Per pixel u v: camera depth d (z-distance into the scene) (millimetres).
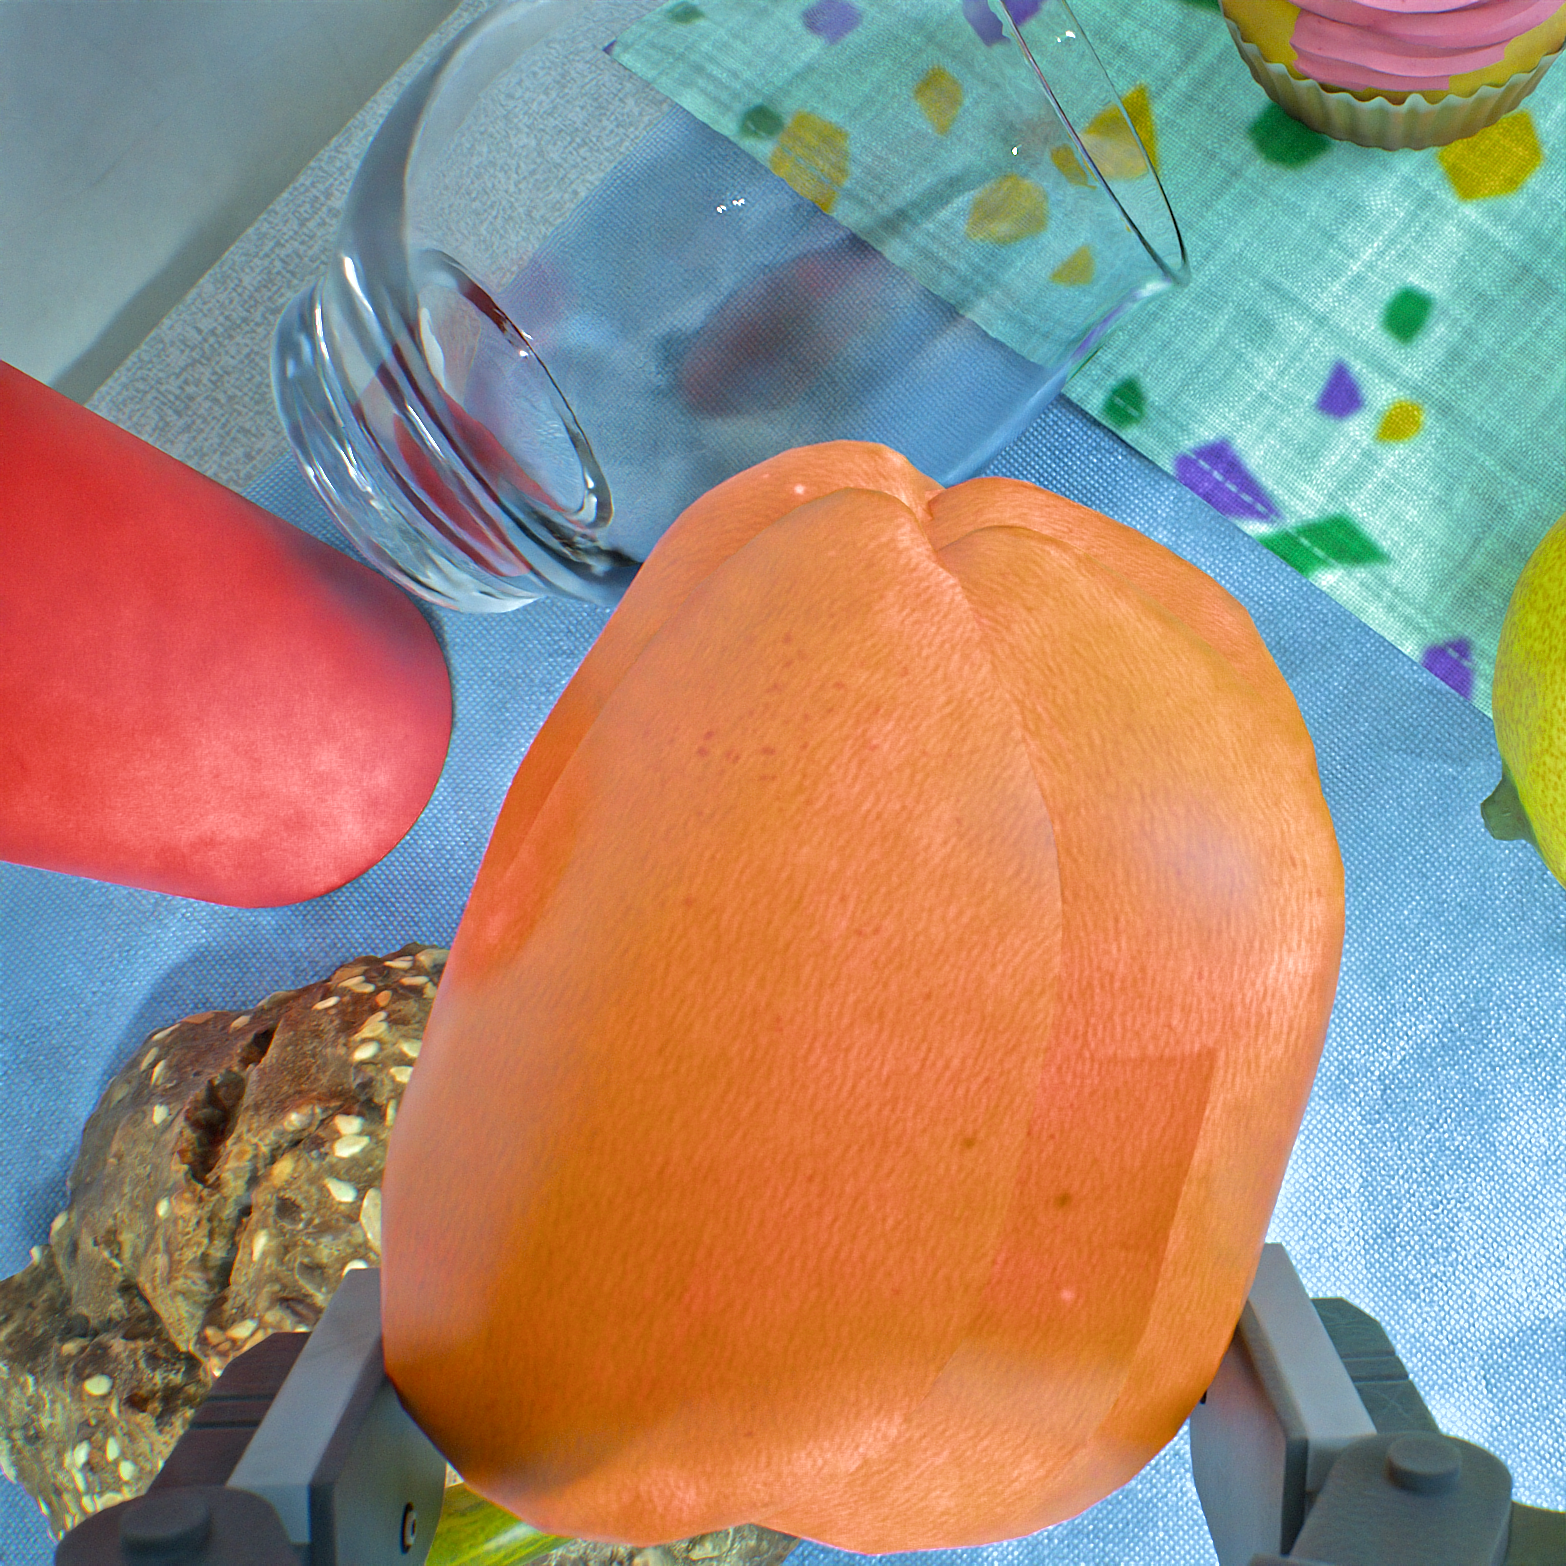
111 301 369
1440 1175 289
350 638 277
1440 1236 288
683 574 156
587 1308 134
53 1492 261
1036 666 143
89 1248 267
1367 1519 130
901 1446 144
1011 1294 142
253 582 253
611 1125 132
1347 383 315
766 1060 132
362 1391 140
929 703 138
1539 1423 282
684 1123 132
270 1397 146
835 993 133
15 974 302
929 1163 137
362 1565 136
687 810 135
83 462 221
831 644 140
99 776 233
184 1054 280
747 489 158
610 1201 133
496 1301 135
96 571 219
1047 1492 148
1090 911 139
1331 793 302
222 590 245
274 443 321
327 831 283
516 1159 134
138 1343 255
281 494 318
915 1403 143
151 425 322
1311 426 314
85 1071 299
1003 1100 138
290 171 386
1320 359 316
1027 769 140
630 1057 132
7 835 233
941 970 135
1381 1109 292
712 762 137
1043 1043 139
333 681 271
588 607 312
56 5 320
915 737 137
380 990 279
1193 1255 146
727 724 138
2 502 204
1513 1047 293
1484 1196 289
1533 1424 282
